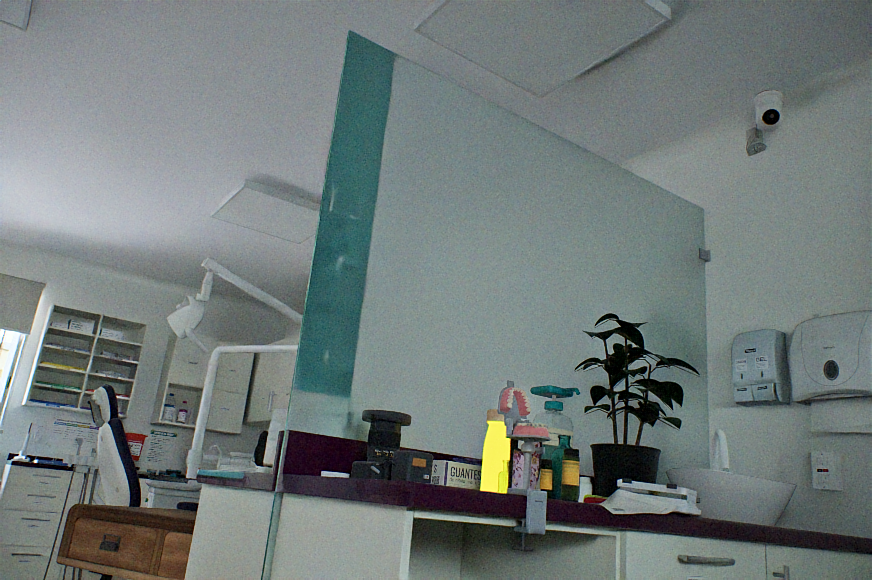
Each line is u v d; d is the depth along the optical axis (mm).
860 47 2272
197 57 2699
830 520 2109
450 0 2190
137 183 3927
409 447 1780
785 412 2308
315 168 3520
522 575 1582
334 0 2309
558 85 2563
